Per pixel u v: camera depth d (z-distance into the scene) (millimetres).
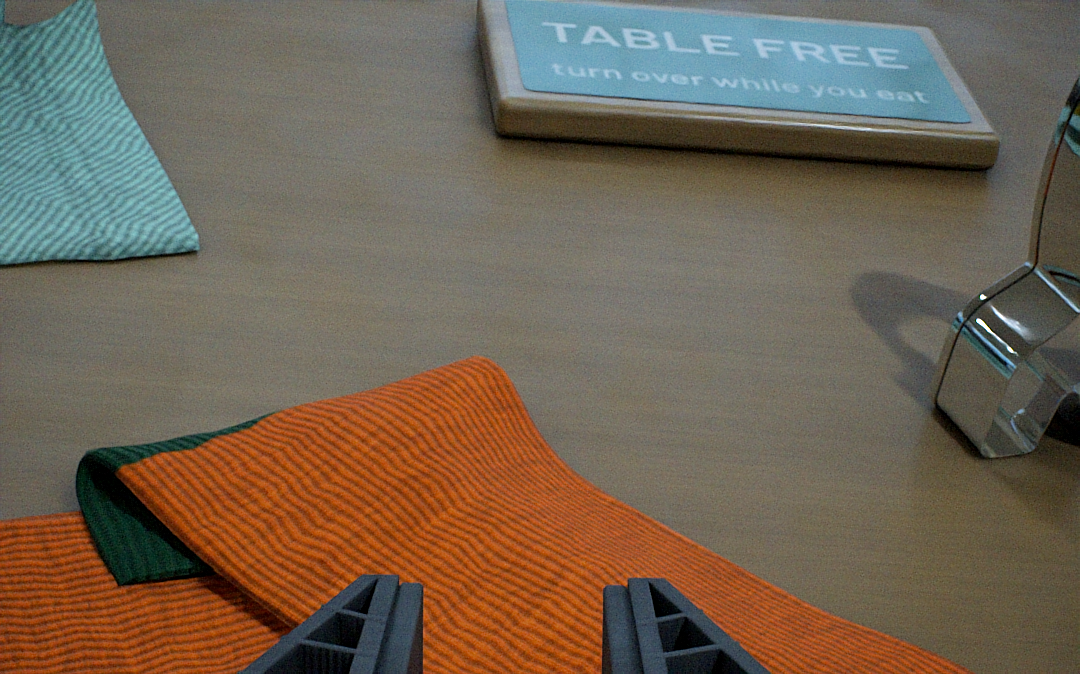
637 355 498
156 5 638
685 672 161
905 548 444
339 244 526
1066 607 433
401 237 533
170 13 634
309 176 555
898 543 445
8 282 492
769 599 416
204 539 401
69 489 427
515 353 492
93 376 463
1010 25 707
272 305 497
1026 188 600
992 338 474
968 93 623
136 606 394
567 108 584
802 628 405
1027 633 424
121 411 453
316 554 400
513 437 443
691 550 428
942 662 403
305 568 397
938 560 441
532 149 584
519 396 453
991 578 438
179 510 405
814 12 696
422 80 615
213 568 397
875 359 509
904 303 534
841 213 573
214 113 580
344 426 429
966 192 593
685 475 457
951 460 475
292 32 633
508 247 535
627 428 470
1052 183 468
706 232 555
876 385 499
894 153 599
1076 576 442
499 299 512
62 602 392
